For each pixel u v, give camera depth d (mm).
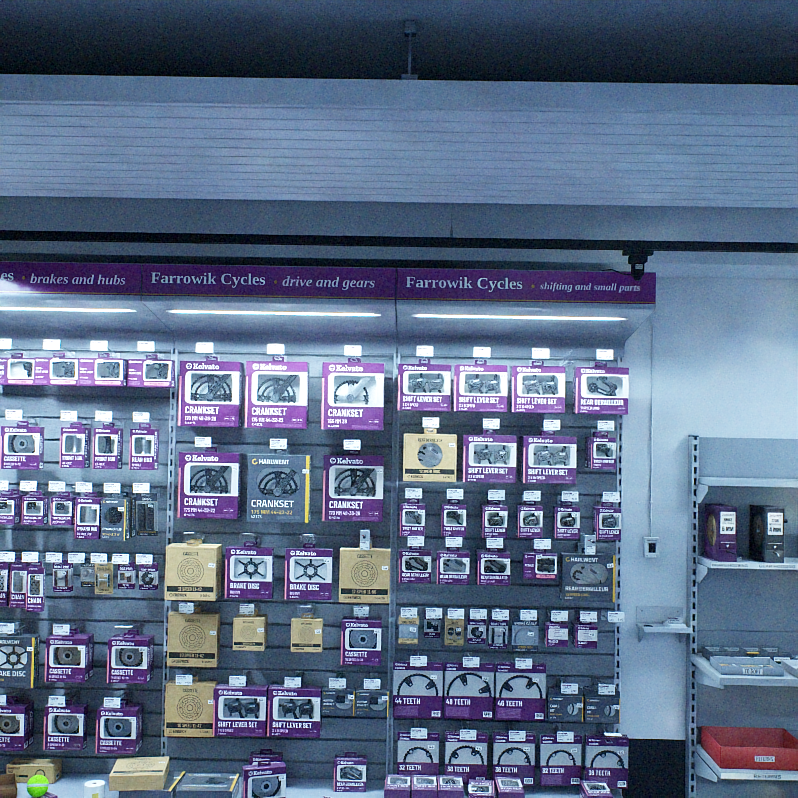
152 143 2602
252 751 4212
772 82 2698
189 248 4074
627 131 2423
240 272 3796
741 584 4315
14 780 4133
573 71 2643
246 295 3793
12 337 4352
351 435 4321
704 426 4371
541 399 4125
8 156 2755
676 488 4364
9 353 4207
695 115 2294
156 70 2694
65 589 4188
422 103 2272
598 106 2266
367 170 2831
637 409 4377
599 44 2458
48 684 4306
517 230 4058
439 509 4306
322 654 4293
